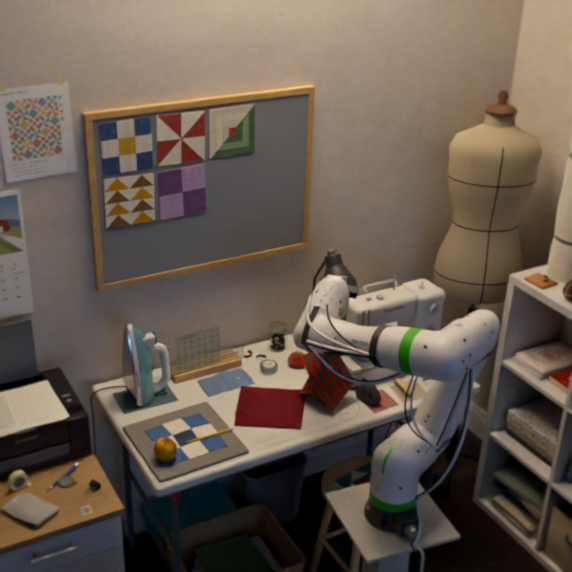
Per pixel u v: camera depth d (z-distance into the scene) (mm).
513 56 3383
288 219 3166
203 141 2867
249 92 2894
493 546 3441
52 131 2634
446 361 2193
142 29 2638
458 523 3550
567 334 3412
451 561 3365
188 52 2739
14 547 2380
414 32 3116
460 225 3305
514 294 3207
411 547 2451
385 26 3047
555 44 3205
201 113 2822
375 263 3485
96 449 3207
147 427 2825
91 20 2555
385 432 3920
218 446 2746
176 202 2913
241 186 3012
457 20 3184
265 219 3118
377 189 3333
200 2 2690
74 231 2806
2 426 2569
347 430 2871
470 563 3358
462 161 3164
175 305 3110
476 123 3434
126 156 2759
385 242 3465
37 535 2403
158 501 3389
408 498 2483
